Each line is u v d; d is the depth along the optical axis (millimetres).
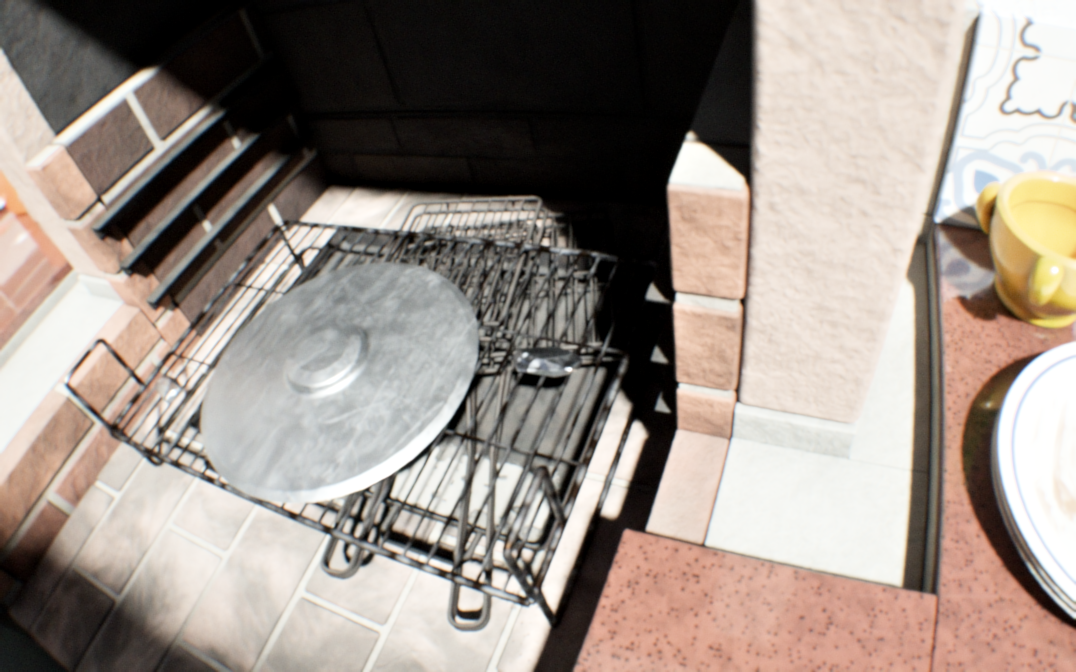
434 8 822
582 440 697
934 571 395
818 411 473
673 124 837
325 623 604
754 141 330
